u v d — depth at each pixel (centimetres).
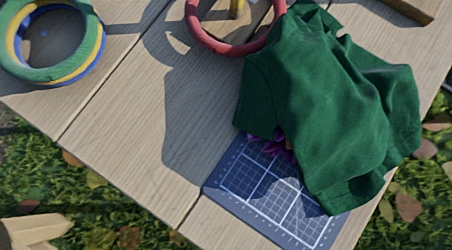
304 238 38.3
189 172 40.2
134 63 43.4
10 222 80.1
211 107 42.1
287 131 33.9
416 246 110.6
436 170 116.8
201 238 38.4
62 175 114.3
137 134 41.2
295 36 37.7
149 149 40.8
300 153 33.4
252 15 42.9
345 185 39.6
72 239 109.4
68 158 113.7
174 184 39.8
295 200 39.3
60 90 42.4
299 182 39.8
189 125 41.5
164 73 43.1
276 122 35.2
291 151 37.3
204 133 41.3
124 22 44.8
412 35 45.1
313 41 37.4
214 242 38.3
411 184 115.5
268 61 37.1
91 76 42.9
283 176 40.0
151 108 42.0
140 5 45.4
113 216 109.7
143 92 42.5
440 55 44.4
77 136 41.0
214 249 38.1
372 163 35.4
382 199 112.2
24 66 40.0
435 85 43.4
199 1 45.7
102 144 40.8
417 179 115.8
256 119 37.1
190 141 41.1
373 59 43.8
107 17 44.9
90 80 42.7
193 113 41.9
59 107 41.8
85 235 106.9
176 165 40.3
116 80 42.8
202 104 42.2
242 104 39.2
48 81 39.2
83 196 111.8
